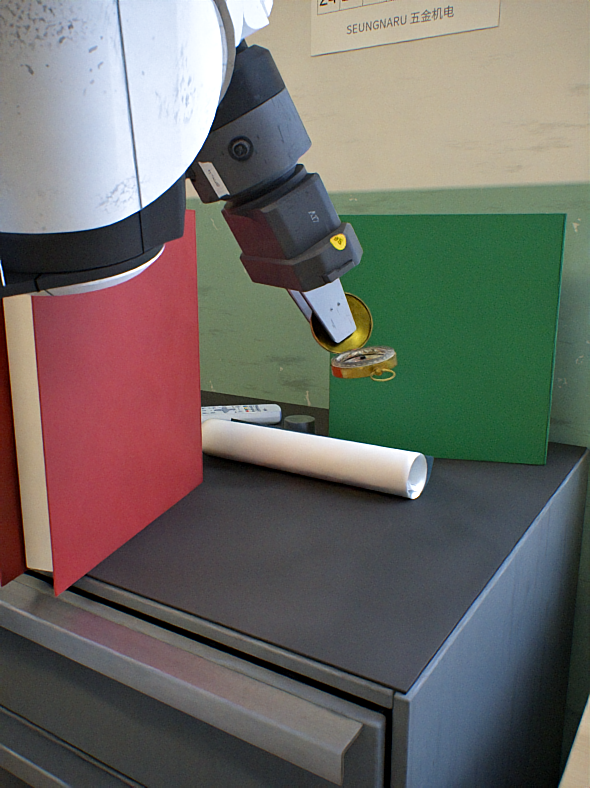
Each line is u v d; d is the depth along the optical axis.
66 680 0.607
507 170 0.971
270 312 1.230
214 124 0.432
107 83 0.202
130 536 0.664
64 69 0.193
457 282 0.863
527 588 0.708
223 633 0.515
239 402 1.230
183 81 0.224
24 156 0.201
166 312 0.705
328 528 0.691
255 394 1.281
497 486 0.811
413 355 0.895
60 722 0.624
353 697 0.668
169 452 0.732
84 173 0.210
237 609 0.539
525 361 0.865
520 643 0.710
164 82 0.218
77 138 0.204
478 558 0.627
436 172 1.025
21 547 0.591
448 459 0.911
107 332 0.603
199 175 0.459
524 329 0.857
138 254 0.238
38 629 0.563
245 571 0.601
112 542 0.633
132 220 0.230
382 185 1.074
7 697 0.665
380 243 0.874
